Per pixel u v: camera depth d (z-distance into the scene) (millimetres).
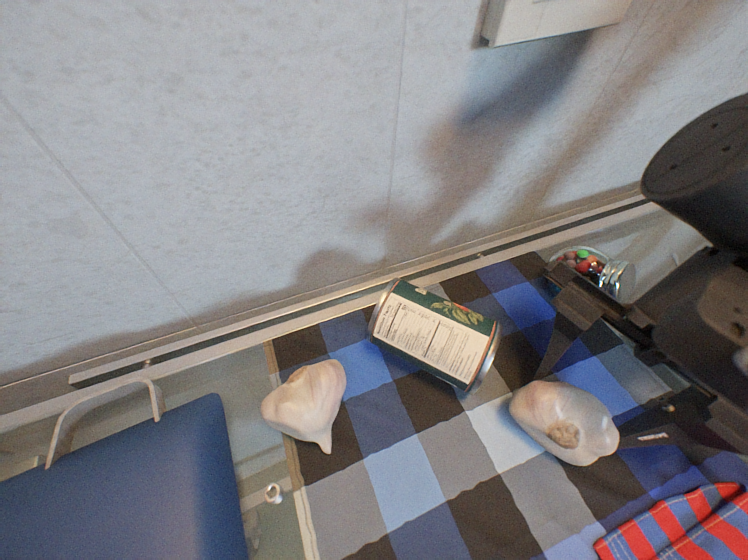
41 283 288
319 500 250
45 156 223
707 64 410
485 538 240
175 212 283
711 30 371
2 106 199
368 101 276
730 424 214
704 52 393
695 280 213
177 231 298
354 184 333
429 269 412
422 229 433
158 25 197
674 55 377
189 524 214
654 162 210
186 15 198
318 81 250
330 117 273
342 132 287
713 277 206
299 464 264
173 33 201
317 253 389
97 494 222
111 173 244
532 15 253
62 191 242
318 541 237
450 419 287
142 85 214
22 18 177
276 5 209
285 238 352
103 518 213
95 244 279
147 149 241
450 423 285
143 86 214
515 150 390
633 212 456
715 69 423
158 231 291
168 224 289
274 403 244
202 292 365
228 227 314
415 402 294
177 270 330
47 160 225
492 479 262
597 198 553
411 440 276
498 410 292
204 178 271
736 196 169
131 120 225
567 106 370
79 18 184
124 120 223
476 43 276
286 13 214
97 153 232
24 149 217
